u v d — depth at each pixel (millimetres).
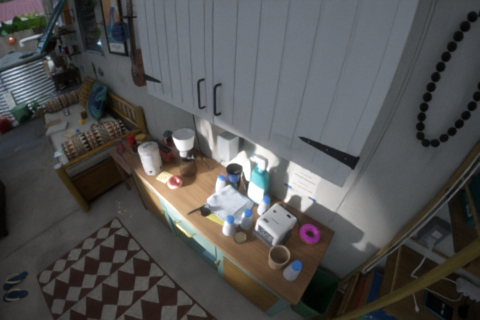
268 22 467
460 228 337
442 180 491
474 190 363
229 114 739
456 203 402
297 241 874
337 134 504
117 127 1652
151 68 935
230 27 546
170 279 1242
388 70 351
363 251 853
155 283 1206
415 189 570
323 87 468
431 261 601
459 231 331
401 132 533
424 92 435
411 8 260
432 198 535
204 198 1051
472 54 302
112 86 1994
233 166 1037
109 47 1567
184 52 726
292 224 802
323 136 540
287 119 588
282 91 551
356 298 777
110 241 1406
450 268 299
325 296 1036
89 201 1690
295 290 698
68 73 2713
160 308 1079
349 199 785
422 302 482
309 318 1071
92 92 1974
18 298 879
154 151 1073
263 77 568
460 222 351
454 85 369
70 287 1064
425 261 605
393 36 310
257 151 1016
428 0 316
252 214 892
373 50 349
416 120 485
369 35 338
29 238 1274
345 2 332
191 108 883
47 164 2034
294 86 519
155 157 1098
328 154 549
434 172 502
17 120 2794
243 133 746
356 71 396
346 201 800
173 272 1288
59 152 1537
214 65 670
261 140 704
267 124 647
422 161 519
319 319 944
